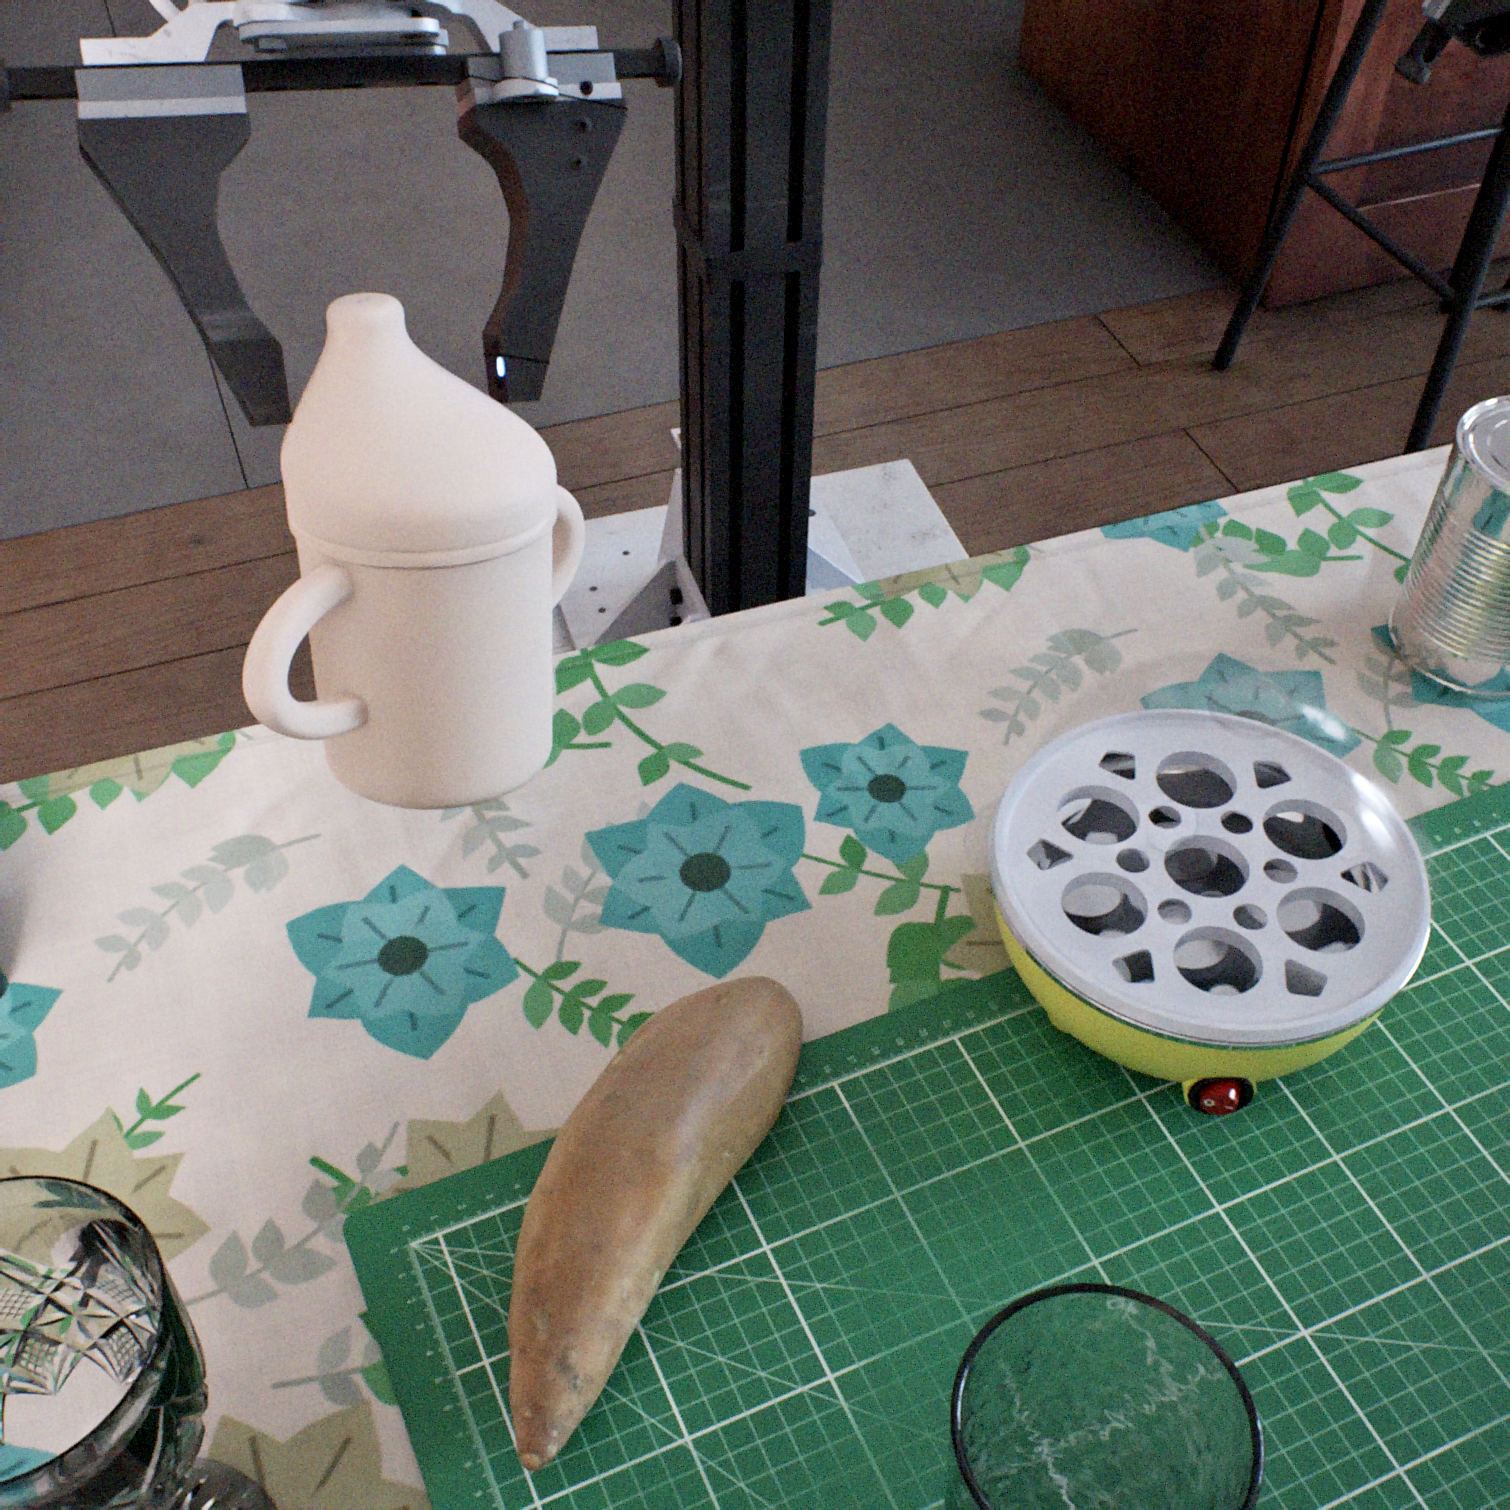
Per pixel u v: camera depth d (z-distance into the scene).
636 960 0.707
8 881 0.729
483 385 2.181
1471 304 1.838
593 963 0.705
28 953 0.704
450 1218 0.627
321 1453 0.573
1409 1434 0.580
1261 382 2.211
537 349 0.498
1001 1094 0.665
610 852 0.744
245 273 2.339
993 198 2.496
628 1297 0.572
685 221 0.938
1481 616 0.783
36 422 2.117
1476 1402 0.588
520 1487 0.564
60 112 2.619
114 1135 0.650
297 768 0.773
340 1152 0.647
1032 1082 0.669
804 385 0.992
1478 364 2.245
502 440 0.479
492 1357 0.593
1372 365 2.239
